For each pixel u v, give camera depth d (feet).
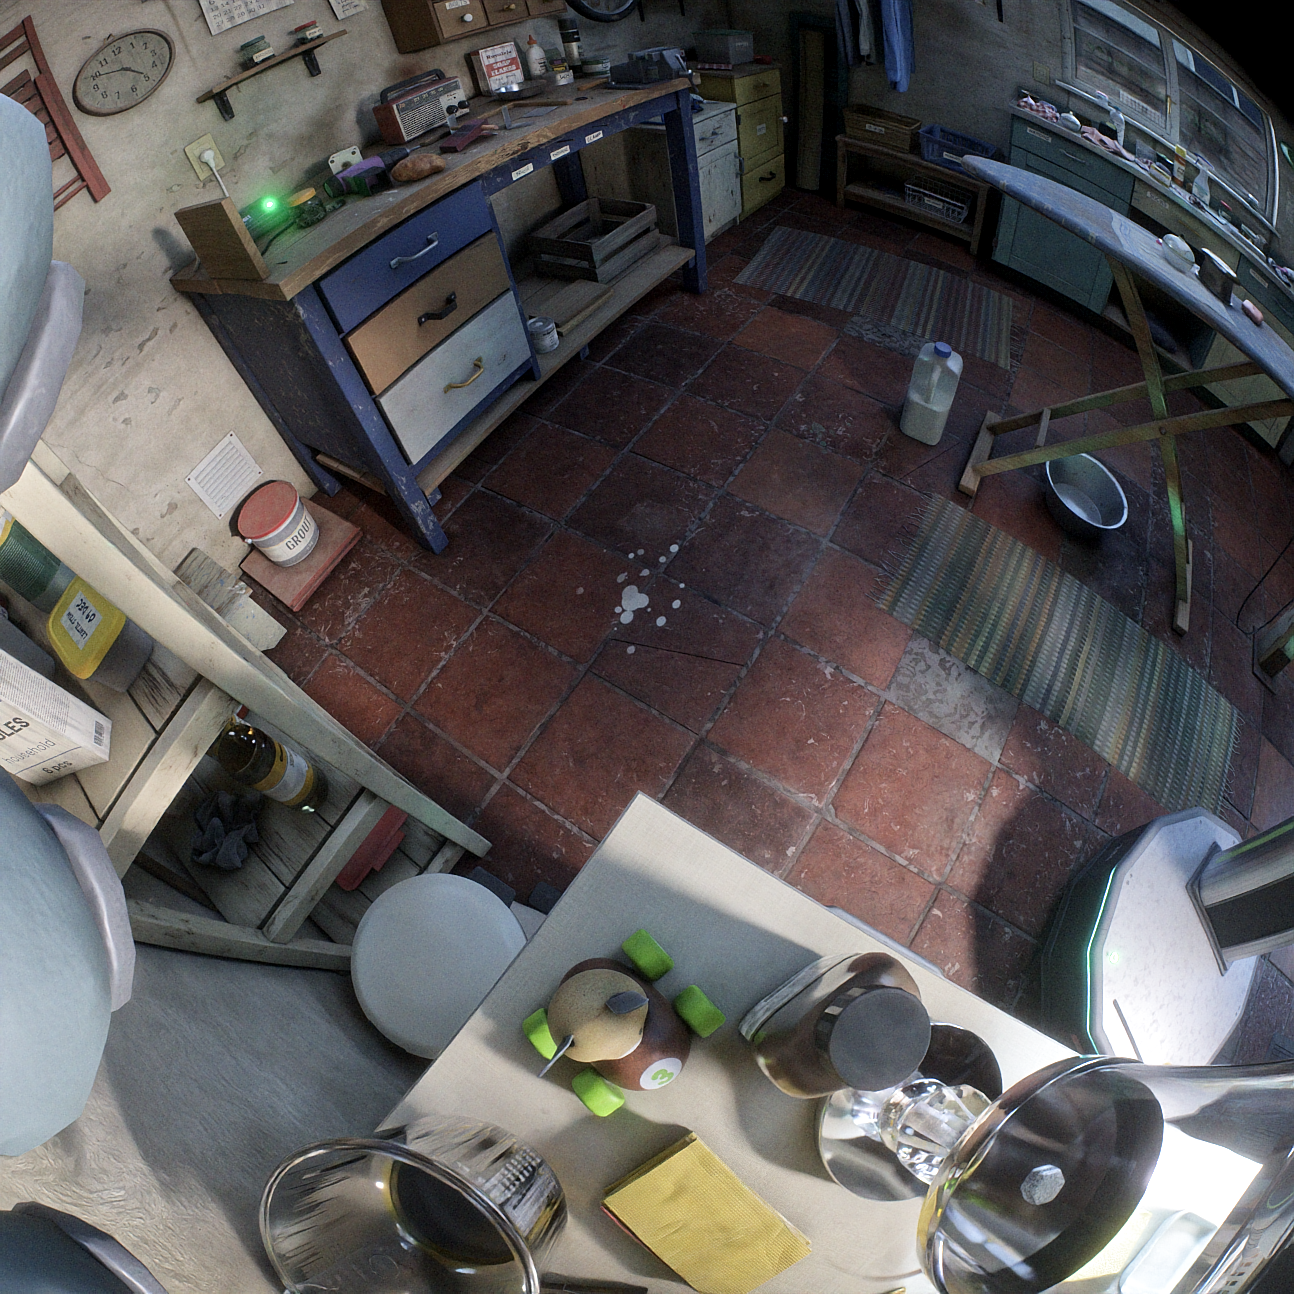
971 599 4.416
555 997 0.961
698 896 1.220
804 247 6.824
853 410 5.425
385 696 4.927
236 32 2.237
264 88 2.910
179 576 4.973
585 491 5.456
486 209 3.628
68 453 3.630
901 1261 0.774
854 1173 0.852
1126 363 5.327
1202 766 3.392
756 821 4.065
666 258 5.930
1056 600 4.271
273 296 2.936
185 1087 1.388
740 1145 0.987
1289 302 2.173
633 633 4.791
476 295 4.076
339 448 4.771
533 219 6.223
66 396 3.358
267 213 3.240
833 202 7.461
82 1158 0.774
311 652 5.241
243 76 2.483
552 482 5.562
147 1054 1.383
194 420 4.522
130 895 2.194
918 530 4.760
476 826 4.372
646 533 5.158
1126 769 3.601
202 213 2.497
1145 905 2.512
